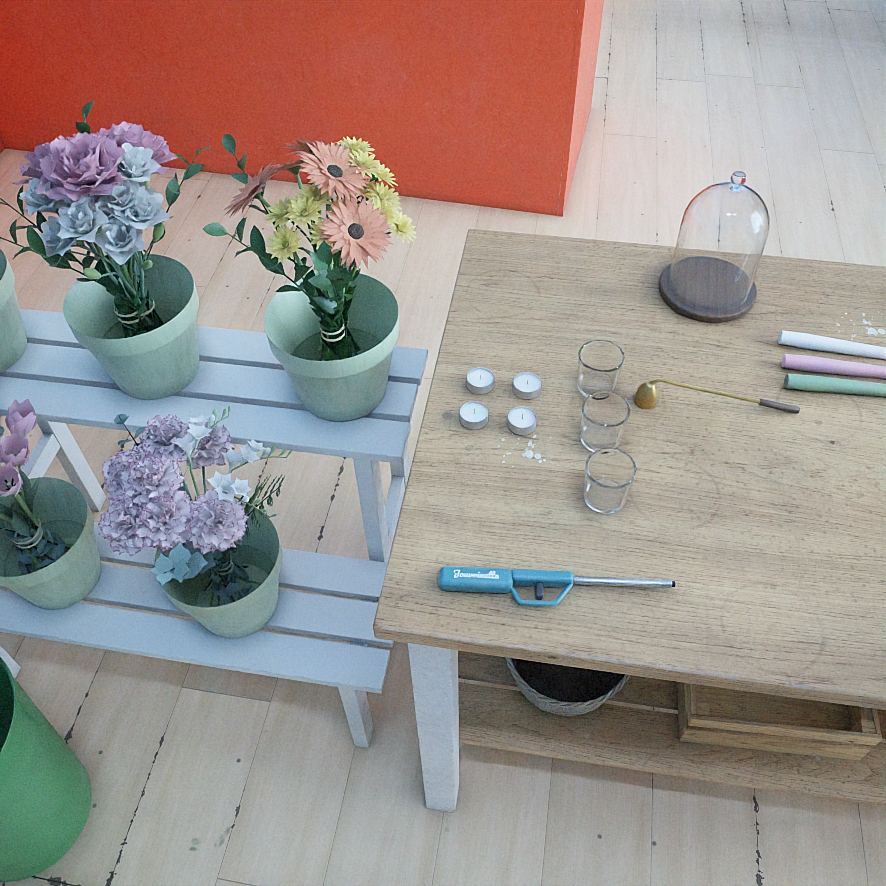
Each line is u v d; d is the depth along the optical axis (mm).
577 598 960
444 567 965
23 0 2589
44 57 2733
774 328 1238
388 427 1342
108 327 1405
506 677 1491
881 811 1533
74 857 1514
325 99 2606
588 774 1593
